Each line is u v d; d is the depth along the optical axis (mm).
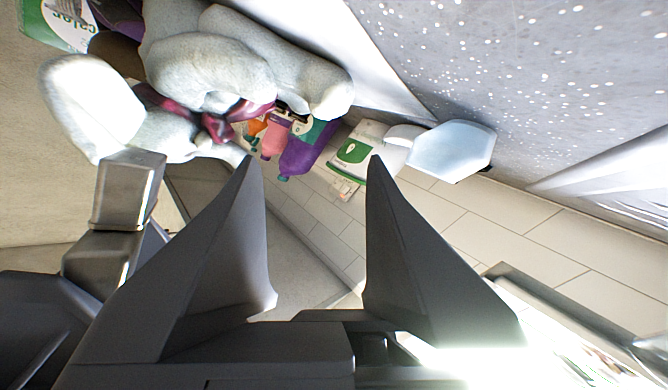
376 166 74
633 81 65
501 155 208
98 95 133
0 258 999
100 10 231
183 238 55
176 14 140
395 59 116
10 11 621
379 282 79
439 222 443
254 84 136
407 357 72
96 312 70
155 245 125
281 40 148
